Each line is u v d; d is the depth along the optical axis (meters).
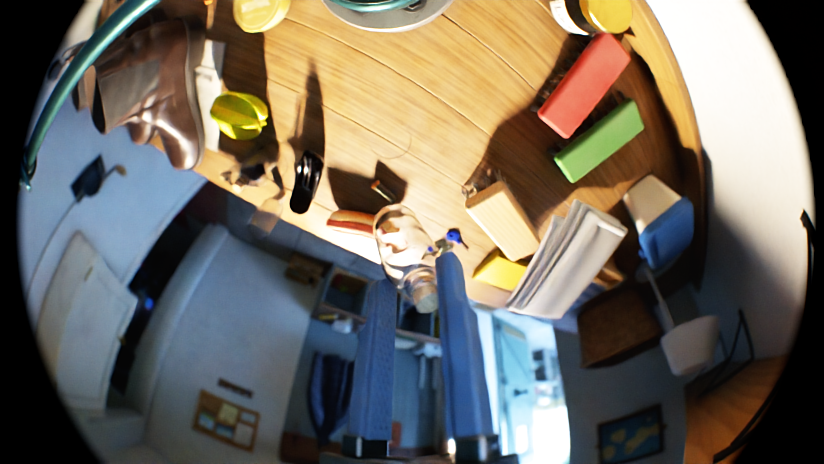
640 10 0.099
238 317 1.604
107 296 0.328
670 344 0.315
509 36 0.208
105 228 0.383
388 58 0.241
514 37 0.208
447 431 0.067
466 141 0.314
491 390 2.008
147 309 3.539
